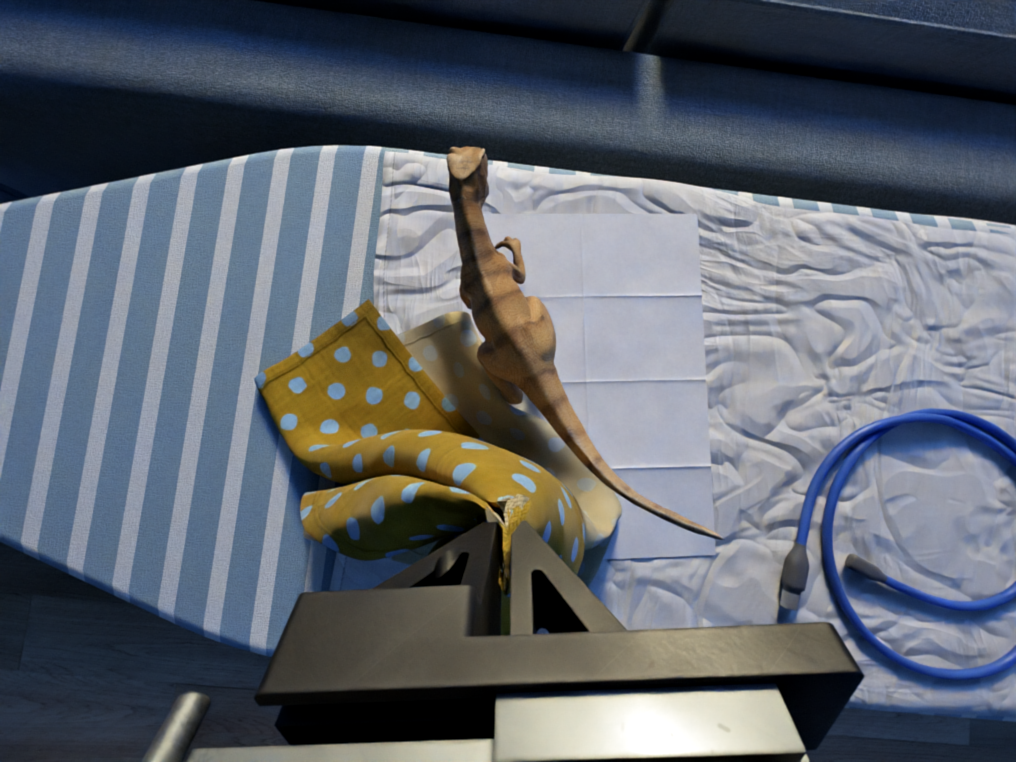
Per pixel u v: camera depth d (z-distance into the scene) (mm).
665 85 440
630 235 318
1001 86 478
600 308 313
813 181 451
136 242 304
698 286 318
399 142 443
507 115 430
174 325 301
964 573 312
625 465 306
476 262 225
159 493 292
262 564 292
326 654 70
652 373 312
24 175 595
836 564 308
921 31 406
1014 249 332
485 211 315
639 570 302
